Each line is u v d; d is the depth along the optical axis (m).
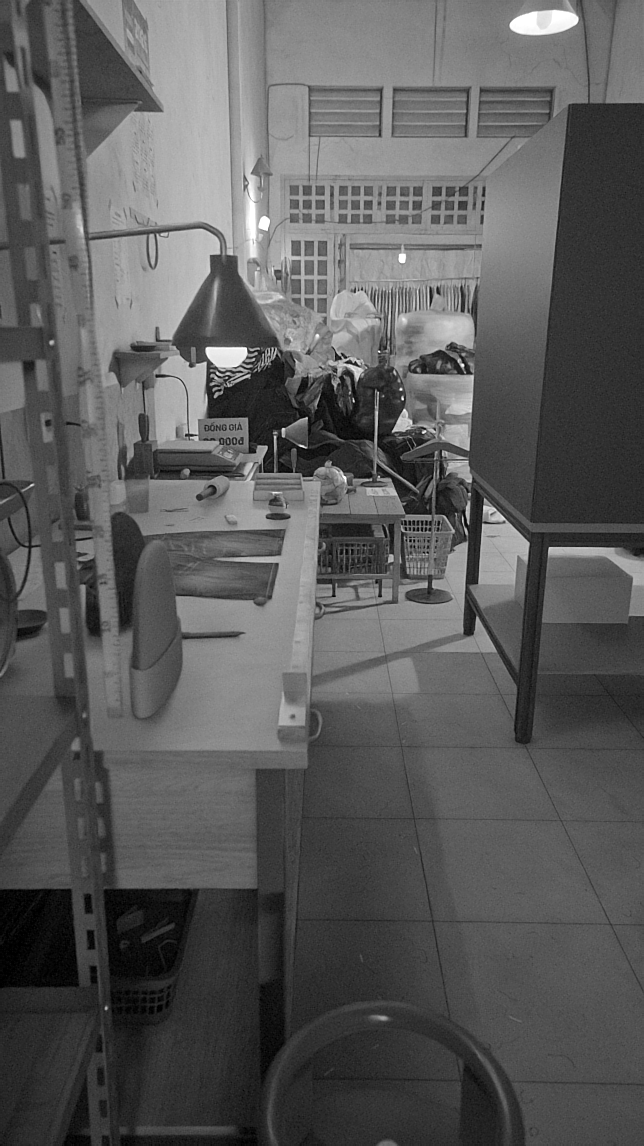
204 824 1.036
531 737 2.643
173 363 3.707
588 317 2.255
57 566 1.708
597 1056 1.527
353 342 7.376
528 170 2.495
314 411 4.669
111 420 2.652
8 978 1.475
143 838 1.042
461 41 8.765
